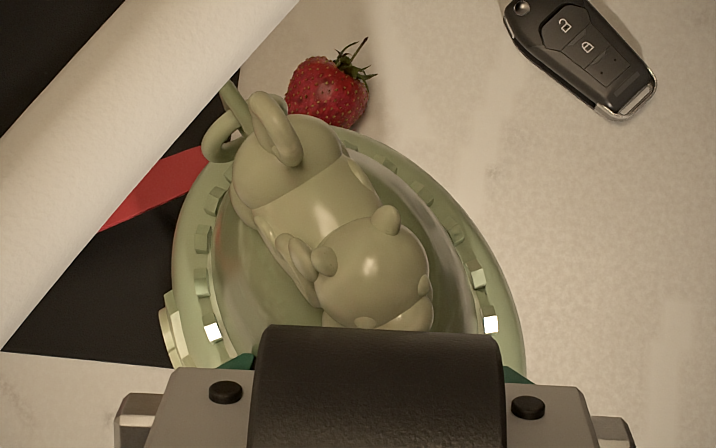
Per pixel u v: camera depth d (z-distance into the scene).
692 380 0.427
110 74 0.064
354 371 0.187
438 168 0.452
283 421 0.181
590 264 0.439
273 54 0.467
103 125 0.063
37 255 0.063
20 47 0.472
